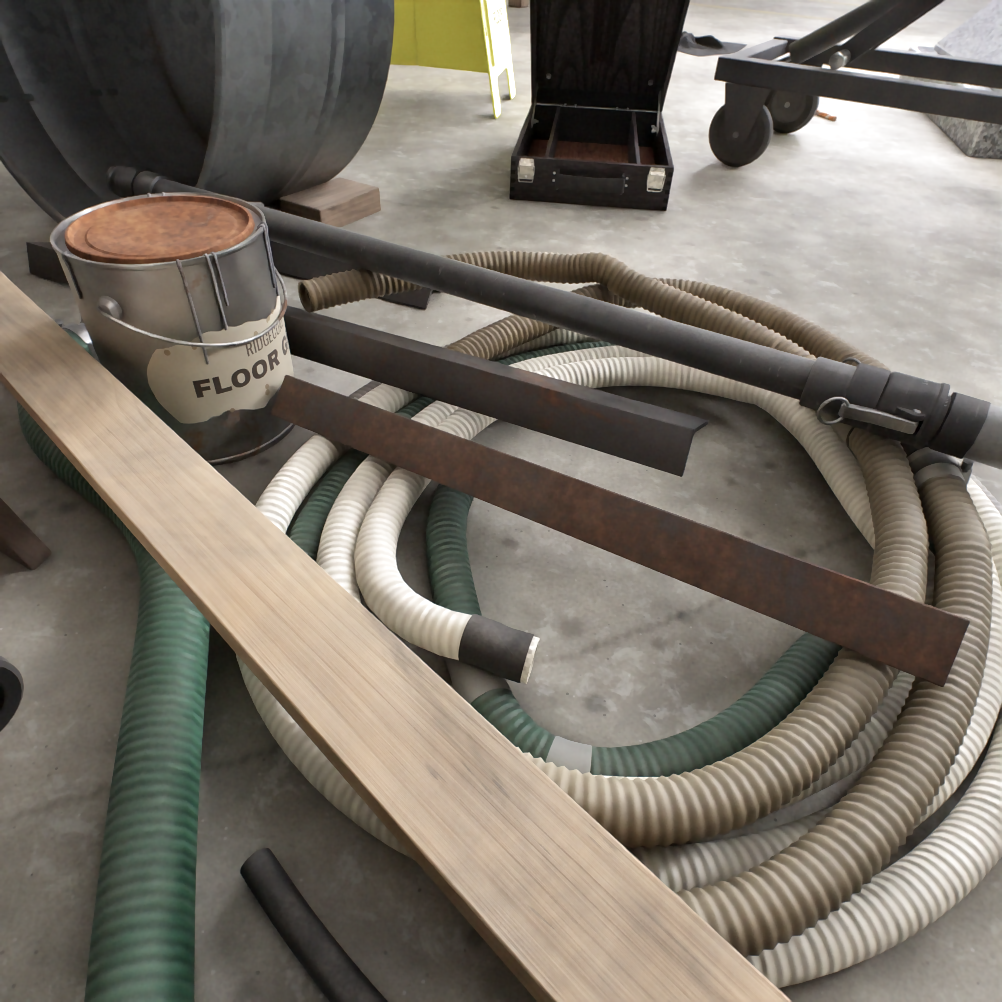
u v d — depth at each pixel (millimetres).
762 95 1337
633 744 460
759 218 1220
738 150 1420
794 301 974
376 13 958
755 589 437
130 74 1232
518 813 310
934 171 1472
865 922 356
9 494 621
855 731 388
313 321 717
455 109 1733
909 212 1271
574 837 303
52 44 1145
